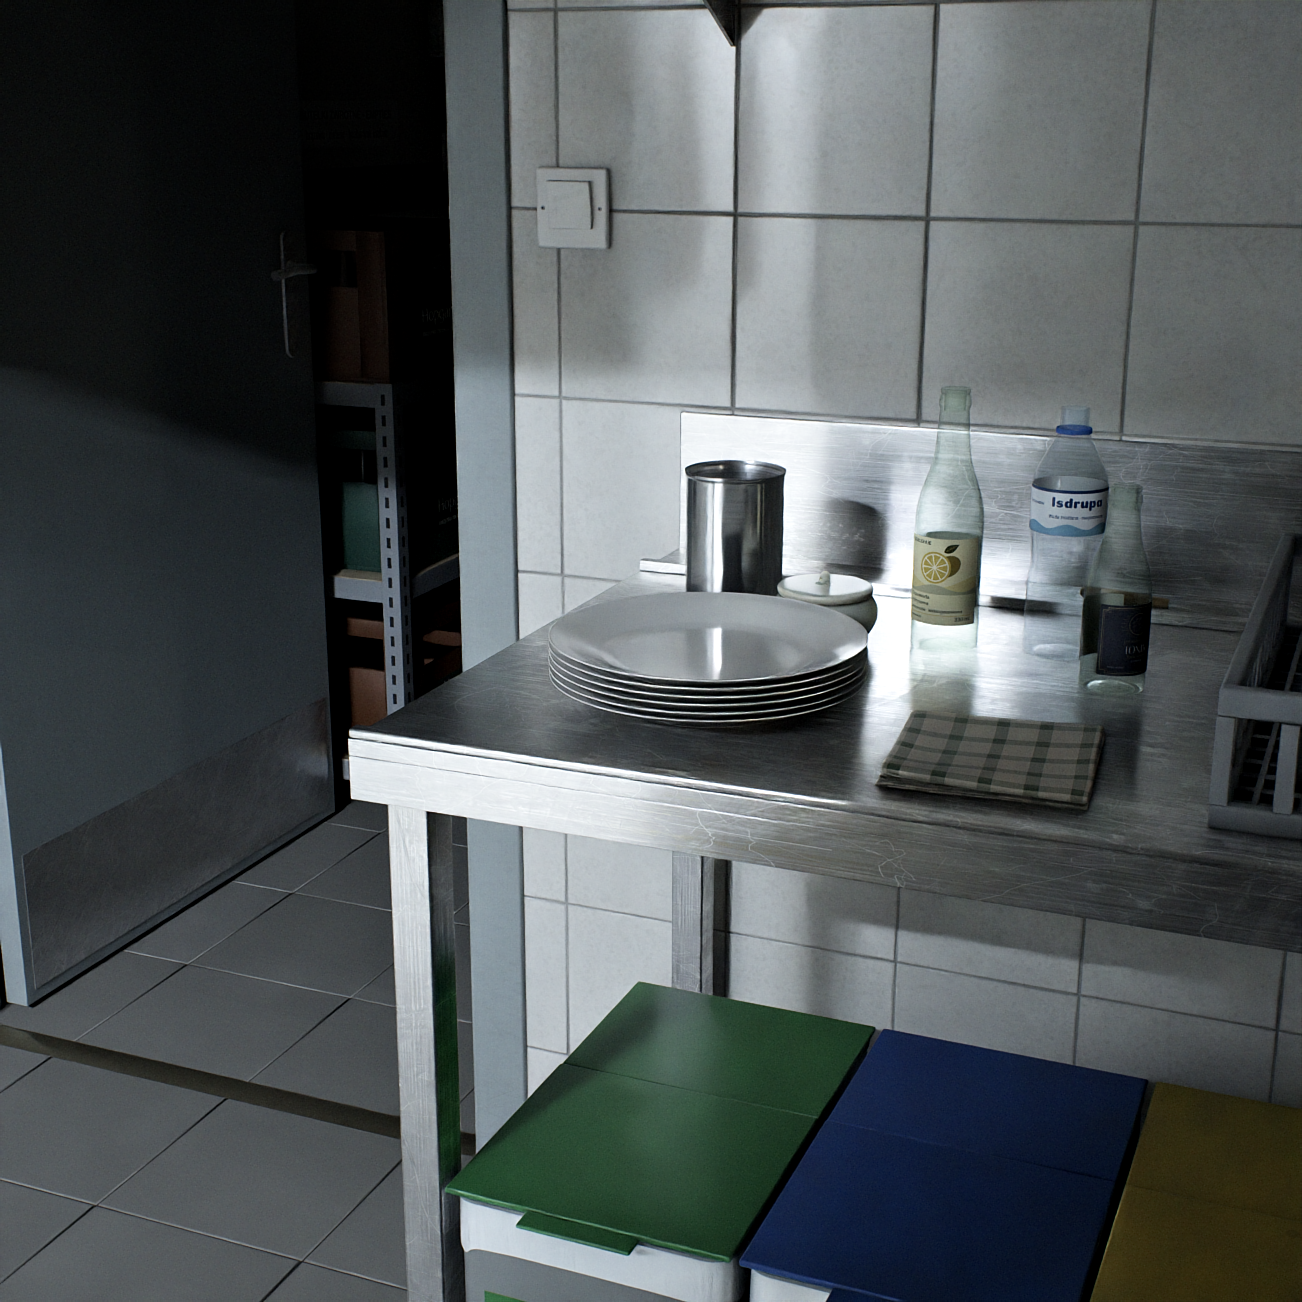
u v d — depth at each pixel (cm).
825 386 192.6
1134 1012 197.6
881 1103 166.5
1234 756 130.9
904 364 188.7
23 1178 238.6
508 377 205.7
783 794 129.1
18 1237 226.3
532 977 227.0
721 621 159.1
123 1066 265.5
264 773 334.1
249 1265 220.8
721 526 172.7
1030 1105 166.2
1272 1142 160.4
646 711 140.5
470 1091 259.7
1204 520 180.5
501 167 199.3
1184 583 182.8
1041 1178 154.6
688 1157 157.6
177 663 306.6
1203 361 177.4
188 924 312.0
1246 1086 194.9
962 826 124.5
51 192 266.6
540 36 194.6
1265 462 176.8
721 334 195.6
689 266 195.0
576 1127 162.2
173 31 287.8
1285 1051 192.3
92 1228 228.0
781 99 186.5
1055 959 199.5
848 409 192.3
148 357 290.9
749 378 195.6
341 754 363.4
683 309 196.5
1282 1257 144.2
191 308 299.6
